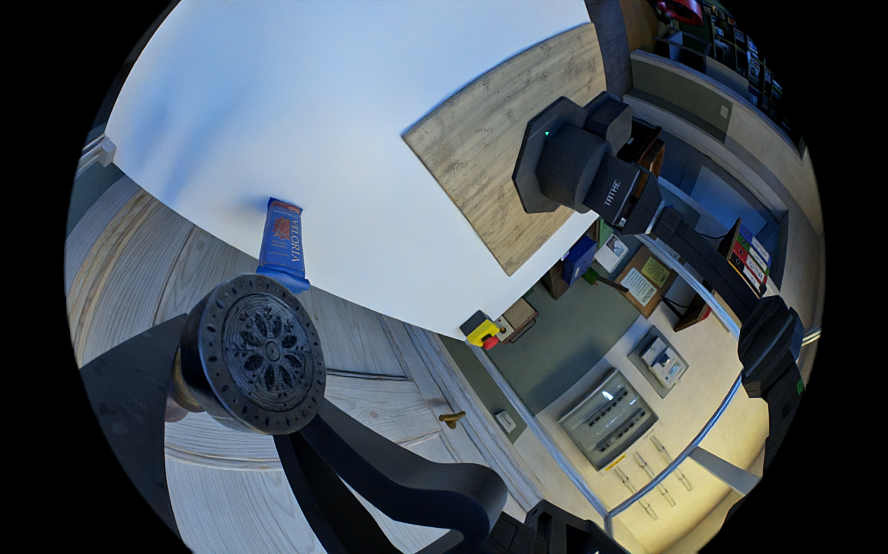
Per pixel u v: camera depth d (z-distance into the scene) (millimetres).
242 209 168
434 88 194
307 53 115
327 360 428
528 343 1213
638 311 957
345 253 271
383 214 266
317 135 171
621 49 1060
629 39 986
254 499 104
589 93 270
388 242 296
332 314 565
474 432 564
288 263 132
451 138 232
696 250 172
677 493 319
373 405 415
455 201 294
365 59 145
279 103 132
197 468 73
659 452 557
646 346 856
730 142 705
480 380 852
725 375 486
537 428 459
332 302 605
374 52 143
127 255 103
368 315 721
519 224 398
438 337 831
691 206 912
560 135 276
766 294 391
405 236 304
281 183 179
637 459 599
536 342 1193
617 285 937
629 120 283
